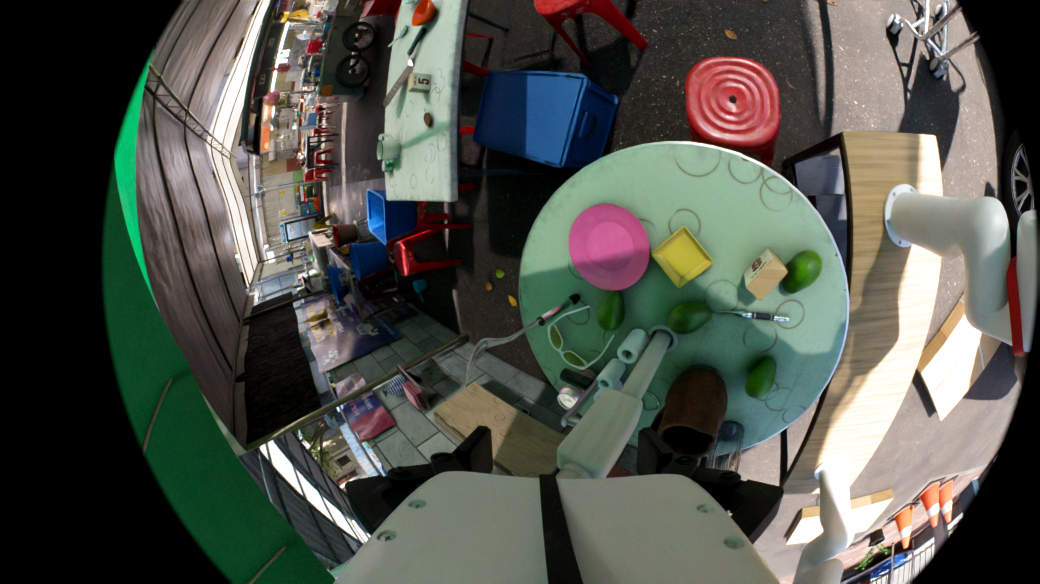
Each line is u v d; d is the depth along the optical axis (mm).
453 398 1576
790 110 746
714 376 454
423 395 1499
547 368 765
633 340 522
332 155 4399
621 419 314
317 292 2802
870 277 315
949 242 99
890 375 285
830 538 168
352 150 3350
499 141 1180
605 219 538
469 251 2023
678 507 52
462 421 1405
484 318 2147
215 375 671
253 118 1648
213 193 1348
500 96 1109
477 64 1524
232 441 447
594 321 628
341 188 4134
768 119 522
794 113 740
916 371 501
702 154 412
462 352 2220
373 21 2403
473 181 1806
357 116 3032
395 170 1002
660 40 934
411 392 1490
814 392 370
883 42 304
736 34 745
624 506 56
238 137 2541
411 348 2171
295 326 1990
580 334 661
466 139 1748
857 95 528
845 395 367
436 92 738
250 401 898
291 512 920
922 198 163
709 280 462
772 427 434
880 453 598
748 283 359
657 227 493
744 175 382
